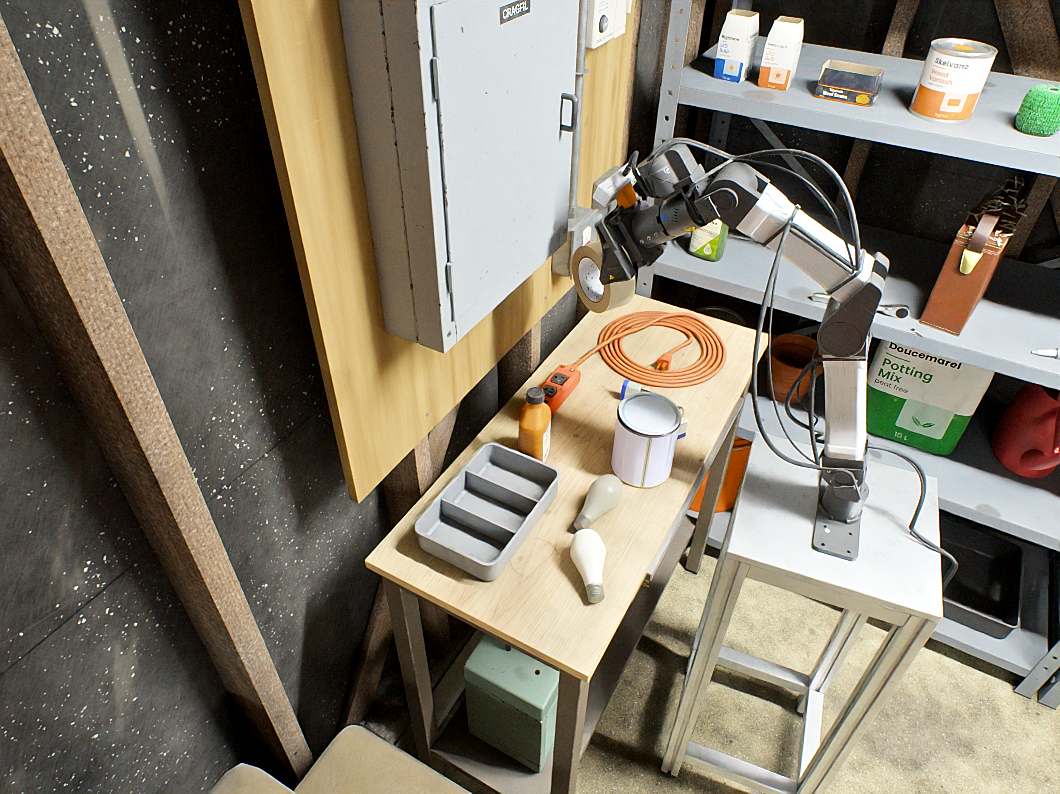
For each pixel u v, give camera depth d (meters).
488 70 0.835
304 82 0.738
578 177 1.413
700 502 2.206
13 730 0.814
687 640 2.020
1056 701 1.870
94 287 0.632
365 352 0.985
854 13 1.733
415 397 1.142
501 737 1.526
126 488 0.826
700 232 1.688
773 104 1.391
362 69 0.773
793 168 1.892
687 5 1.362
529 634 1.070
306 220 0.805
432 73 0.755
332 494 1.218
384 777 1.181
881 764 1.775
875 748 1.804
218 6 0.745
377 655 1.528
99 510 0.821
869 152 1.845
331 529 1.251
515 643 1.073
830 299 1.070
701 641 1.361
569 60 0.999
